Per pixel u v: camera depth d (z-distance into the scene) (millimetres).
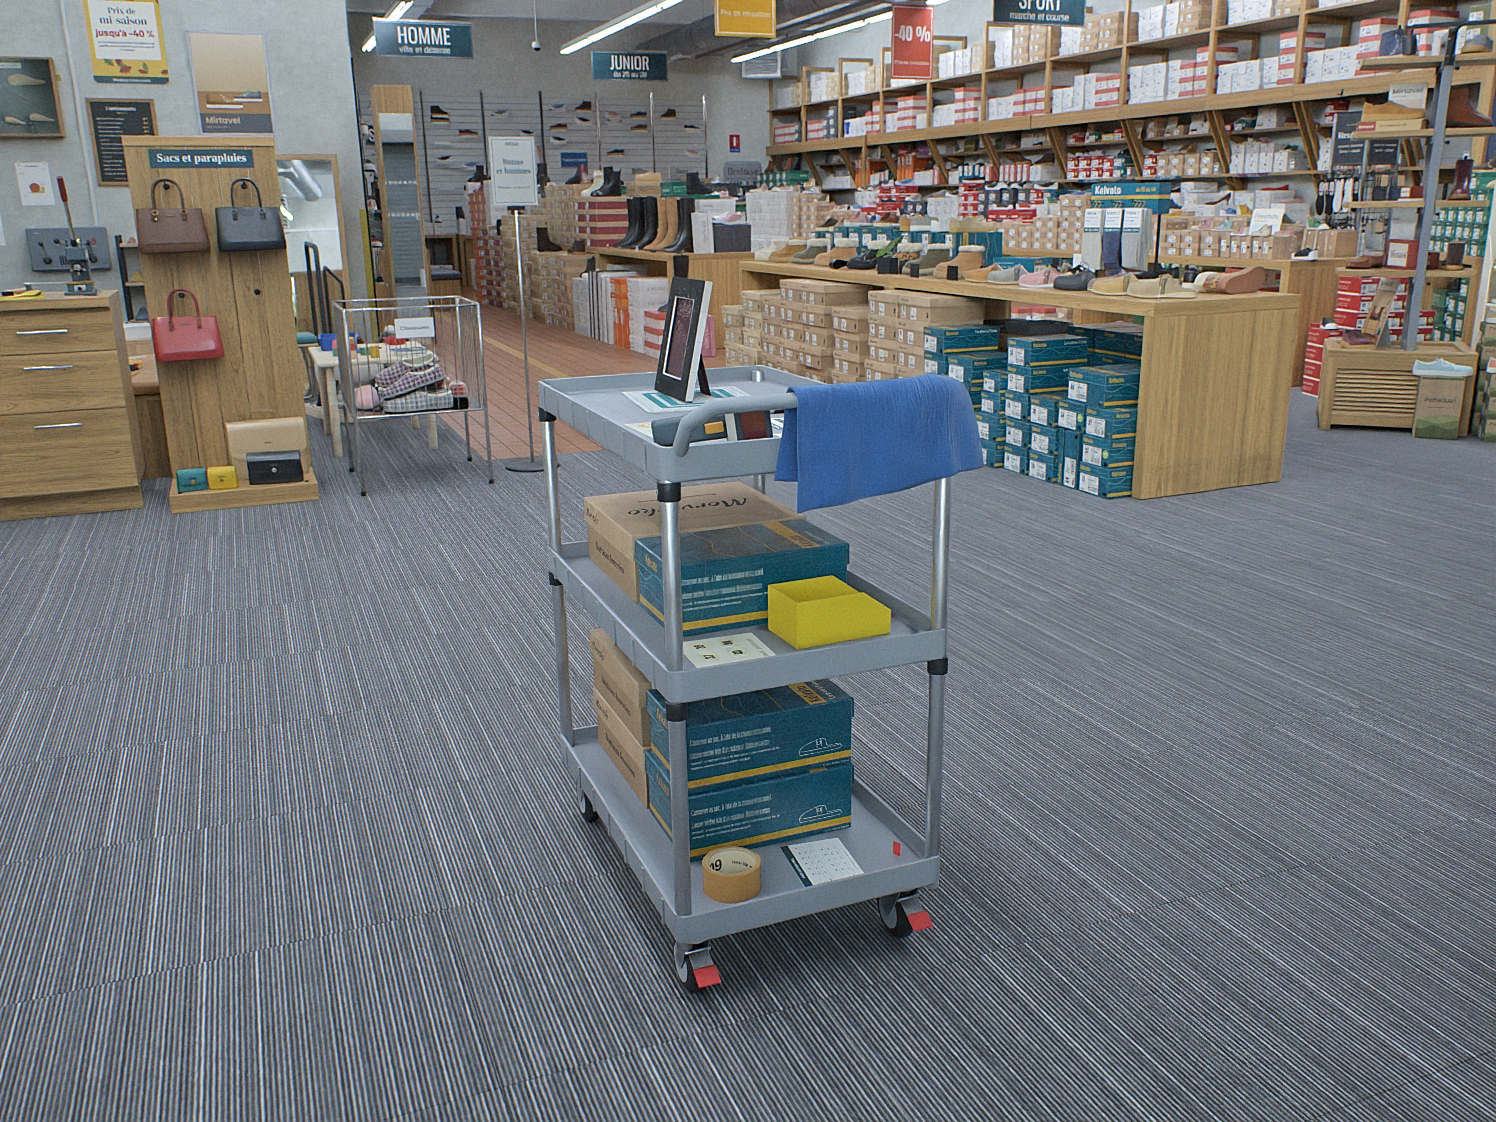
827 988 1944
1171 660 3297
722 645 1894
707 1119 1670
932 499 5111
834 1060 1781
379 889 2247
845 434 1641
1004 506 4976
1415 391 6301
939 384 1679
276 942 2089
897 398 1660
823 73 19576
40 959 2051
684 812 1779
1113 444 4993
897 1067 1765
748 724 2015
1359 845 2347
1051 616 3658
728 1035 1838
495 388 8425
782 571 1979
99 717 3032
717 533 2086
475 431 6820
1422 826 2413
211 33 9111
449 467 5885
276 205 5254
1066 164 14477
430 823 2485
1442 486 5201
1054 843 2371
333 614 3776
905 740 2833
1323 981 1943
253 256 5269
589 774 2350
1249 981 1946
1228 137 12132
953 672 3236
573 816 2504
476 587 4022
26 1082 1761
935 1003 1904
